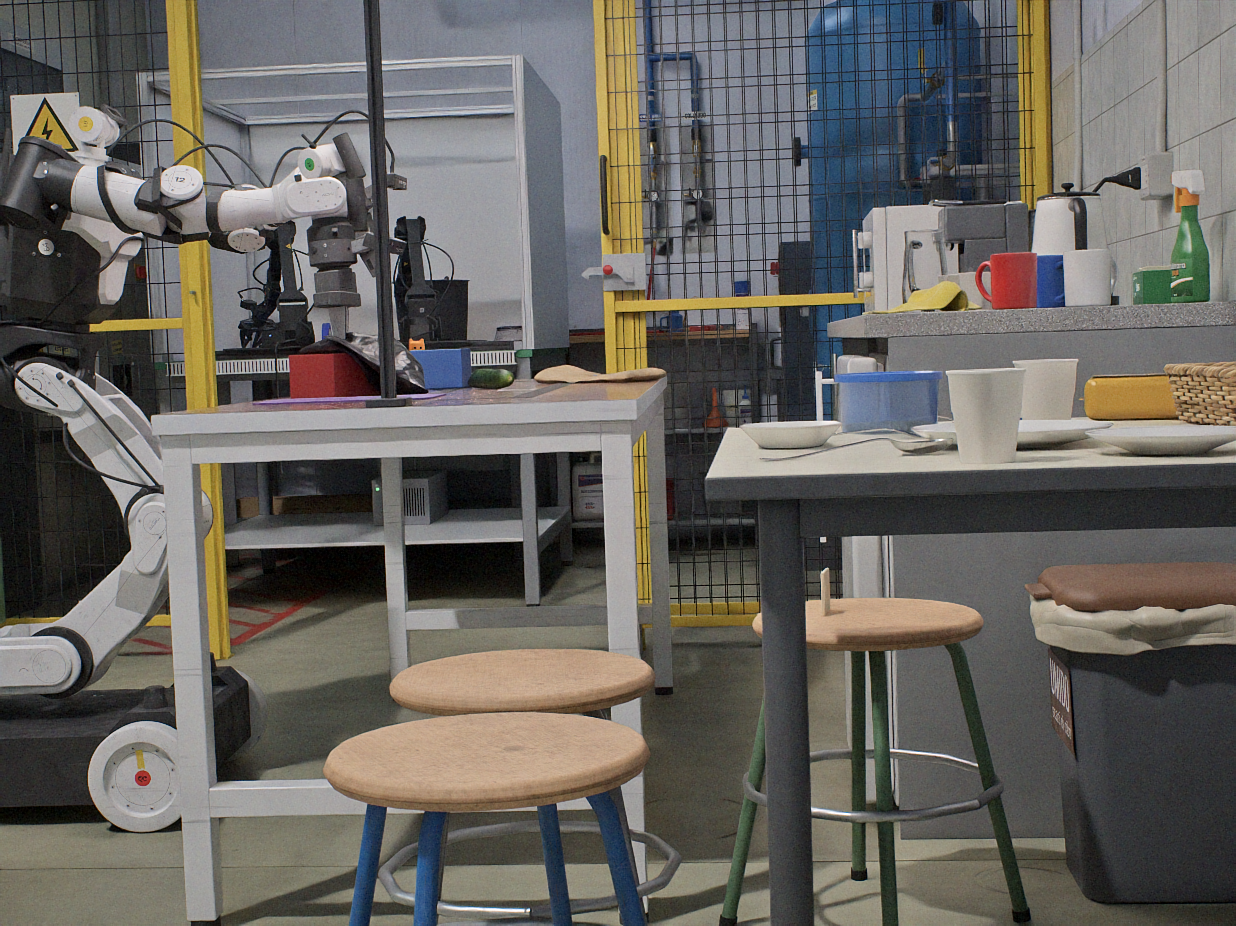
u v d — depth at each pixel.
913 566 2.948
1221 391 1.868
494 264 6.809
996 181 5.468
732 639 5.025
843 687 4.287
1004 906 2.621
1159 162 3.303
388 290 2.560
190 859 2.616
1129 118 3.682
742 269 7.520
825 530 1.552
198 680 2.596
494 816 3.223
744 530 7.599
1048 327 2.901
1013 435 1.531
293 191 3.142
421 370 3.218
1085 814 2.615
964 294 3.150
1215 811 2.579
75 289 3.300
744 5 7.438
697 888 2.758
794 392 6.386
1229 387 1.841
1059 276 3.100
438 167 6.796
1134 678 2.564
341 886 2.833
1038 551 2.929
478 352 5.623
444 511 6.586
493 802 1.619
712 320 7.547
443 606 5.864
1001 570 2.936
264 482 6.876
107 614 3.404
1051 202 3.289
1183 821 2.584
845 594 3.392
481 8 7.532
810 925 1.579
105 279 3.352
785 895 1.570
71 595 6.467
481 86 7.556
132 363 6.605
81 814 3.340
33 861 3.037
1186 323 2.882
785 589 1.550
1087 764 2.598
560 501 6.802
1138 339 2.890
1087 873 2.629
